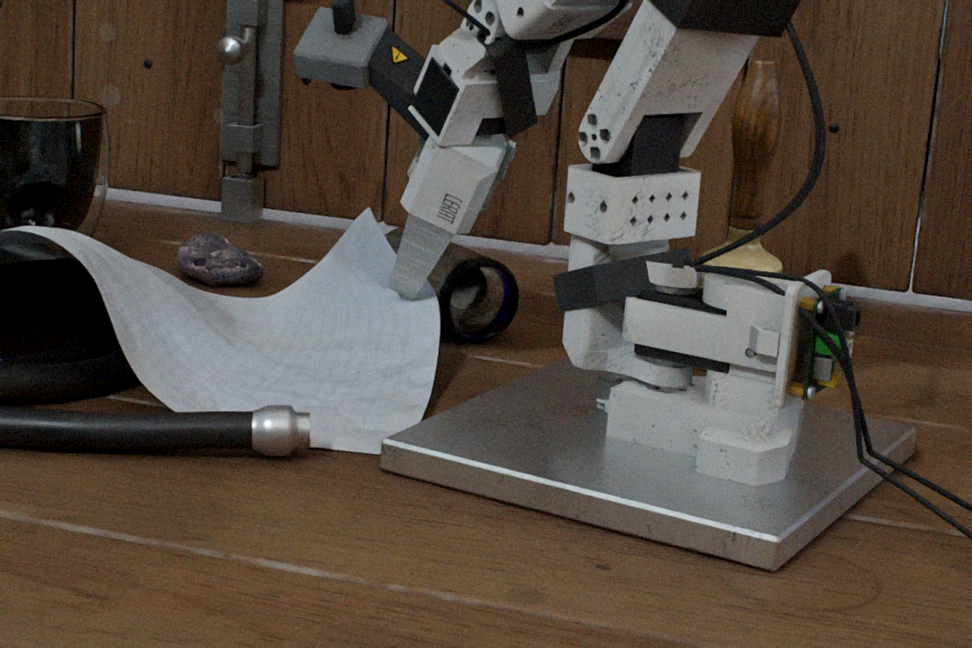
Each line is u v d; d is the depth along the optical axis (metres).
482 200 0.872
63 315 0.982
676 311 0.777
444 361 0.947
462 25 0.844
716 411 0.772
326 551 0.690
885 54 1.113
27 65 1.279
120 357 0.861
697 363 0.782
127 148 1.271
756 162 0.963
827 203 1.144
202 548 0.685
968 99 1.105
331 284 0.974
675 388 0.824
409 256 0.905
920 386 0.964
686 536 0.713
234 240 1.183
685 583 0.684
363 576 0.670
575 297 0.807
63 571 0.655
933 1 1.098
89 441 0.768
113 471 0.757
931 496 0.797
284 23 1.216
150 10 1.243
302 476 0.767
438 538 0.711
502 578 0.677
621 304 0.811
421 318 0.927
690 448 0.780
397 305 0.941
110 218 1.221
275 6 1.210
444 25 1.187
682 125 0.799
